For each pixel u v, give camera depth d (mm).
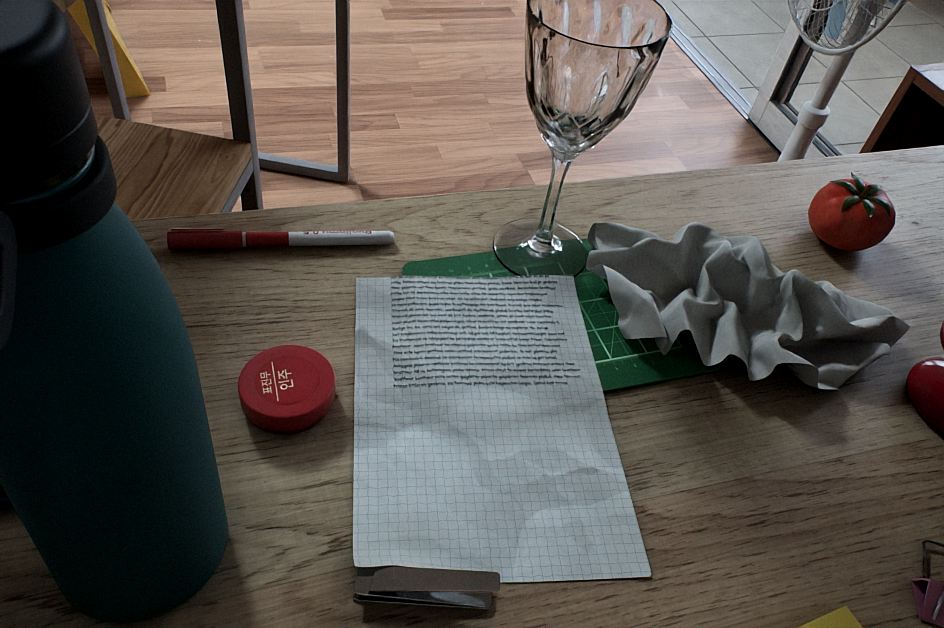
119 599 327
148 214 900
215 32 2121
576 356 484
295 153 1798
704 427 462
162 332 256
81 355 232
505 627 366
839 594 400
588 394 464
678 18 2549
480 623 366
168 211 908
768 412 477
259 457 411
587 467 431
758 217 614
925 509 442
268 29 2170
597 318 510
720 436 459
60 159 200
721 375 493
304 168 1729
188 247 505
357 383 451
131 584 321
